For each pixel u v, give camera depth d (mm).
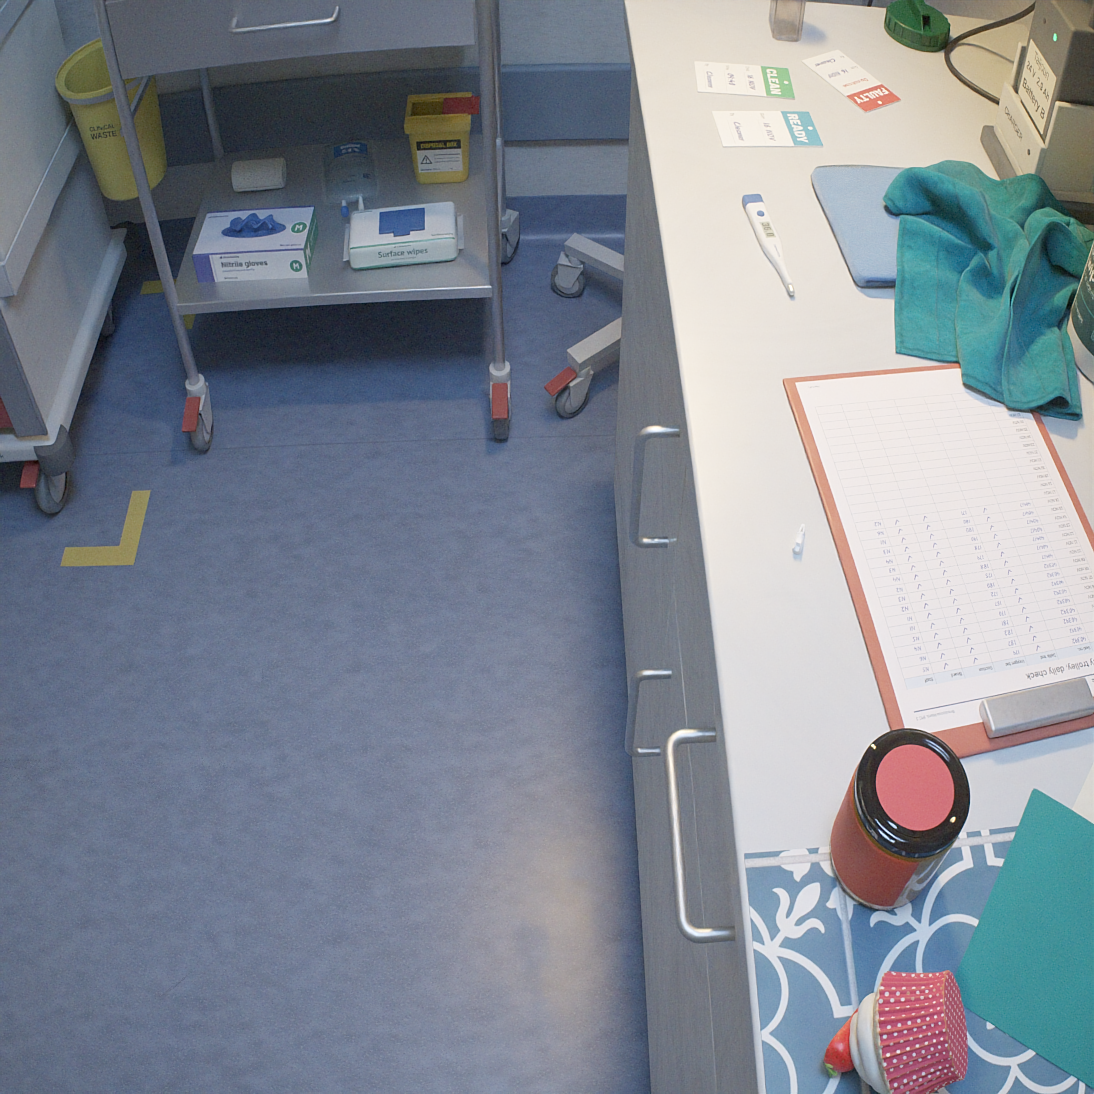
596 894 1560
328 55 2077
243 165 2005
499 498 1987
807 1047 568
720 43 1185
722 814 767
